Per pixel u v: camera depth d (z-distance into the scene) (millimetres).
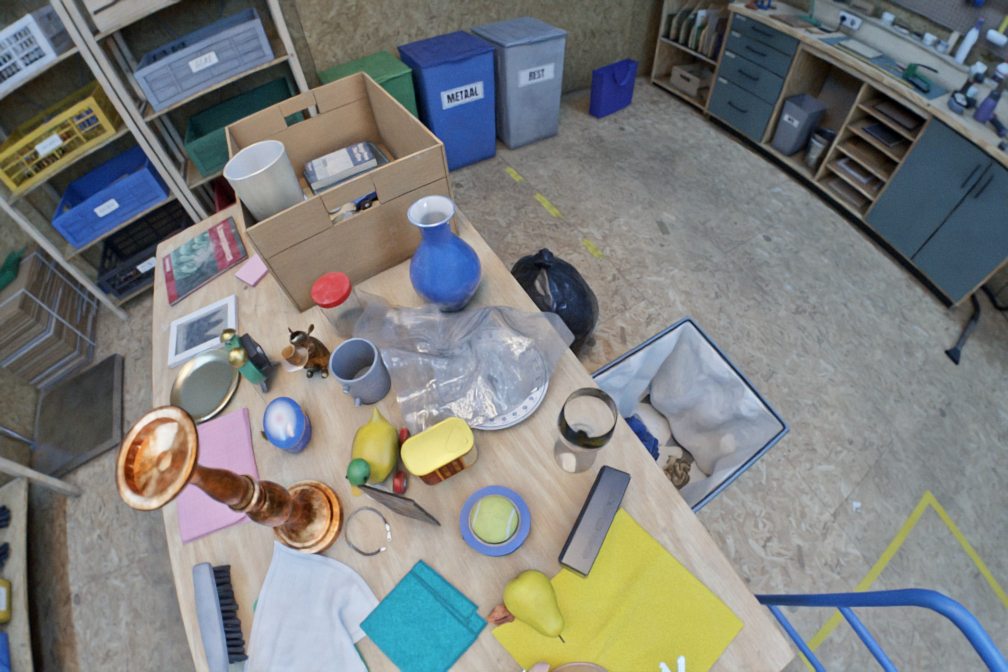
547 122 2546
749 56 2153
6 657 728
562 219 2187
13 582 891
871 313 1750
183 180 1689
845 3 1831
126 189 1536
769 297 1837
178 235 991
